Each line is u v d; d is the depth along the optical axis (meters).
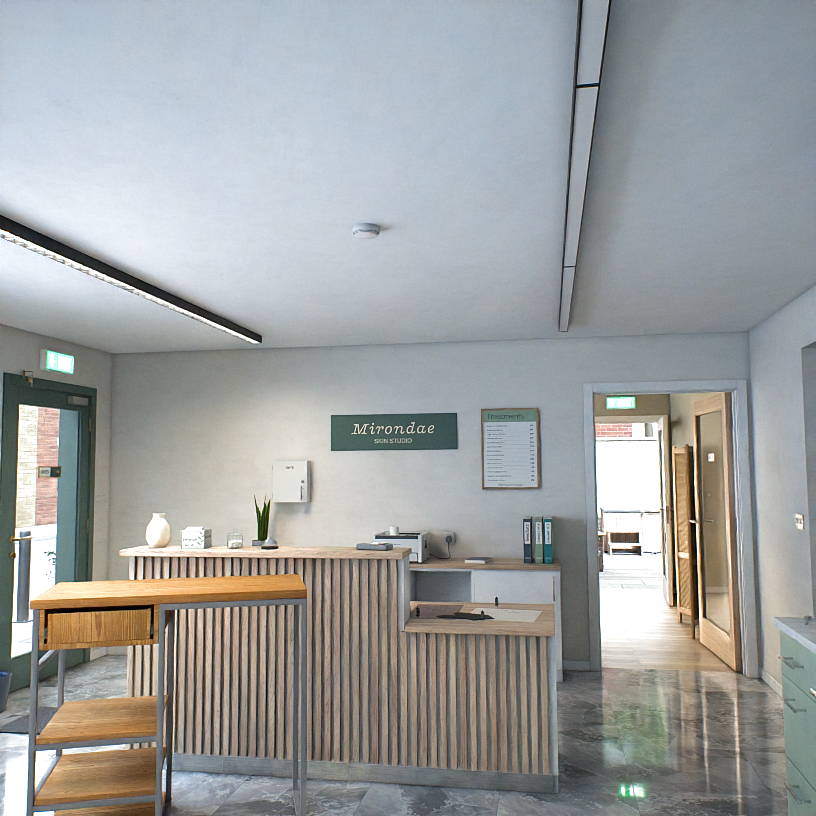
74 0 1.707
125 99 2.155
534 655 3.676
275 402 6.458
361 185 2.806
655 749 4.242
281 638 3.889
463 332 5.811
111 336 5.890
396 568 3.816
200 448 6.542
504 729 3.676
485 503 6.109
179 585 3.415
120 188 2.826
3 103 2.179
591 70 1.916
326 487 6.335
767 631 5.530
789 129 2.378
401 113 2.245
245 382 6.515
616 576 11.036
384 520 6.235
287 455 6.409
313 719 3.855
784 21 1.807
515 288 4.413
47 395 5.853
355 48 1.900
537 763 3.641
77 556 6.196
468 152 2.522
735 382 5.844
